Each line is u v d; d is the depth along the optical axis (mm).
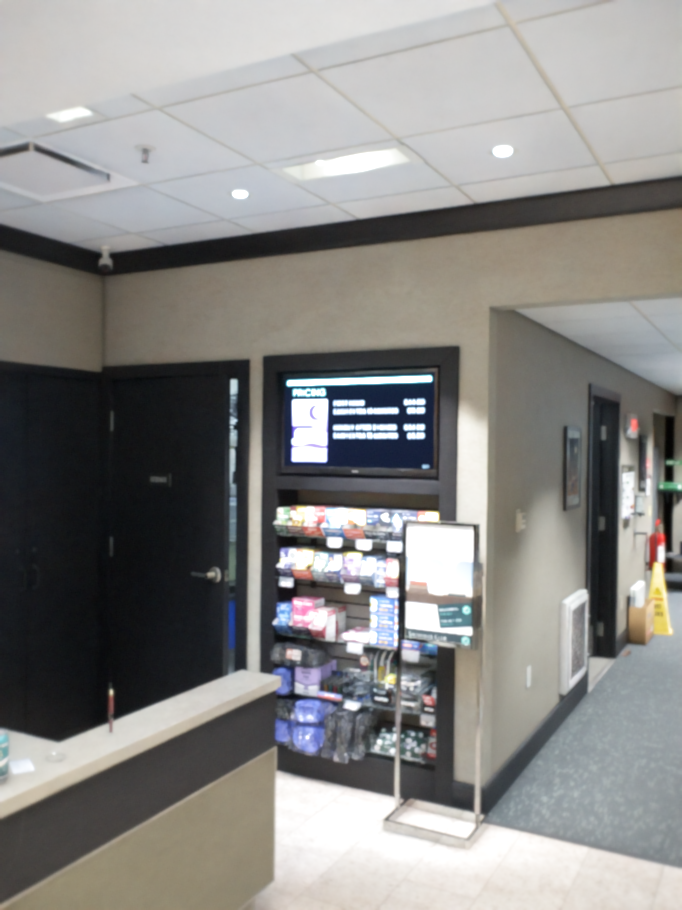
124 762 2333
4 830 1974
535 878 3367
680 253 3493
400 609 3880
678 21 2186
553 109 2773
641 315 4348
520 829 3793
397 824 3748
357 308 4219
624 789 4262
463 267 3949
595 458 6927
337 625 4422
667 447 10550
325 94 2662
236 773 2815
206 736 2664
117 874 2315
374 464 4192
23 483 4532
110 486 5019
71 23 1671
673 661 6865
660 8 2123
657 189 3473
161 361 4829
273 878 3032
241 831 2848
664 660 6895
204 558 4589
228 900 2787
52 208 3982
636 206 3548
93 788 2229
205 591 4587
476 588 3701
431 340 4029
